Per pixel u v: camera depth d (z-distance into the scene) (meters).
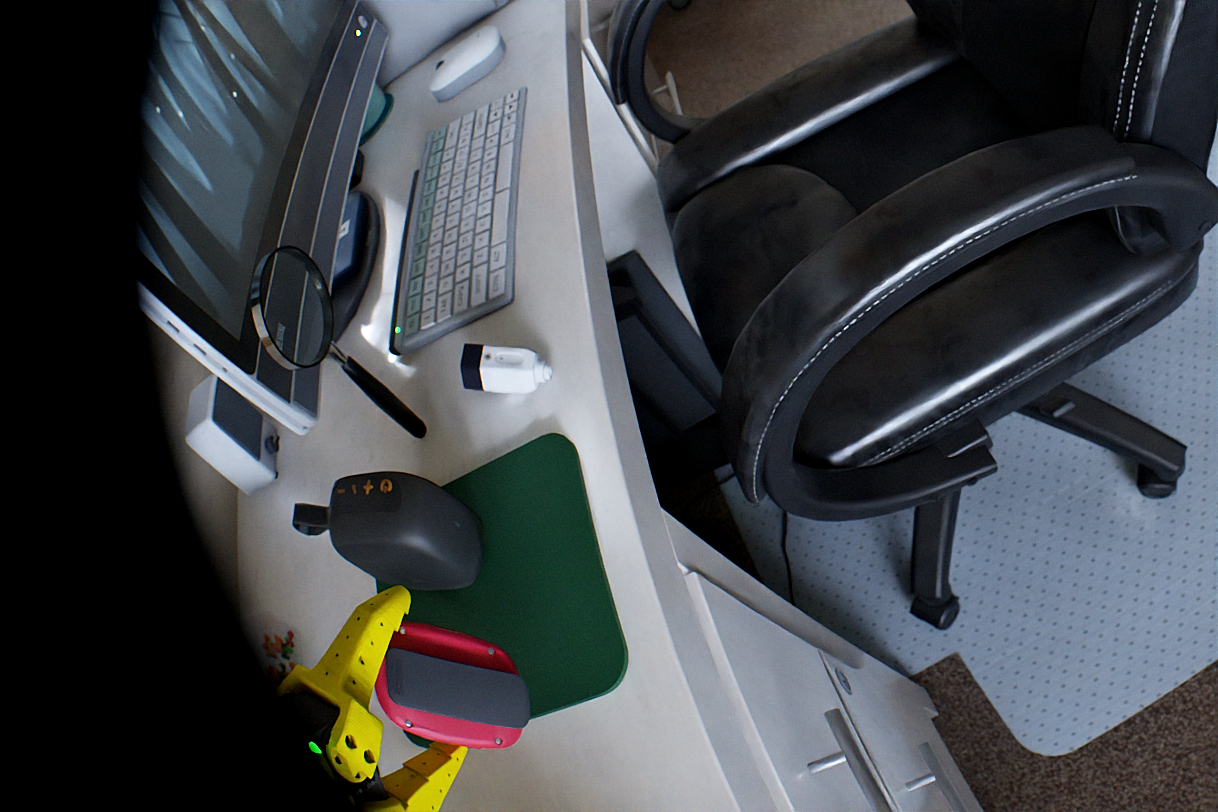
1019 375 0.736
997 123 0.925
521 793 0.302
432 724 0.192
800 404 0.536
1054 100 0.812
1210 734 0.908
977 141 0.910
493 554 0.403
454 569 0.356
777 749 0.404
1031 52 0.830
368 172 0.689
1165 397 1.241
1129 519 1.122
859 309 0.500
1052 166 0.543
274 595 0.365
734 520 1.170
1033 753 0.916
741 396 0.522
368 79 0.650
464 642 0.223
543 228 0.590
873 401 0.698
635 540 0.415
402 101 0.767
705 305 0.797
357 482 0.338
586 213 0.624
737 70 1.892
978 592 1.072
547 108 0.695
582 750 0.327
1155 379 1.262
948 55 1.007
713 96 1.841
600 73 0.904
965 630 1.037
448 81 0.728
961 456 0.732
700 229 0.859
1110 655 0.996
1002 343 0.725
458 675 0.209
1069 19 0.748
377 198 0.656
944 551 0.993
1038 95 0.837
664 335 1.127
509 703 0.220
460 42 0.823
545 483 0.436
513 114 0.684
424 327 0.518
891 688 0.809
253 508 0.418
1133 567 1.075
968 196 0.524
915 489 0.696
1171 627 1.012
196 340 0.289
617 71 0.874
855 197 0.879
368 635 0.177
